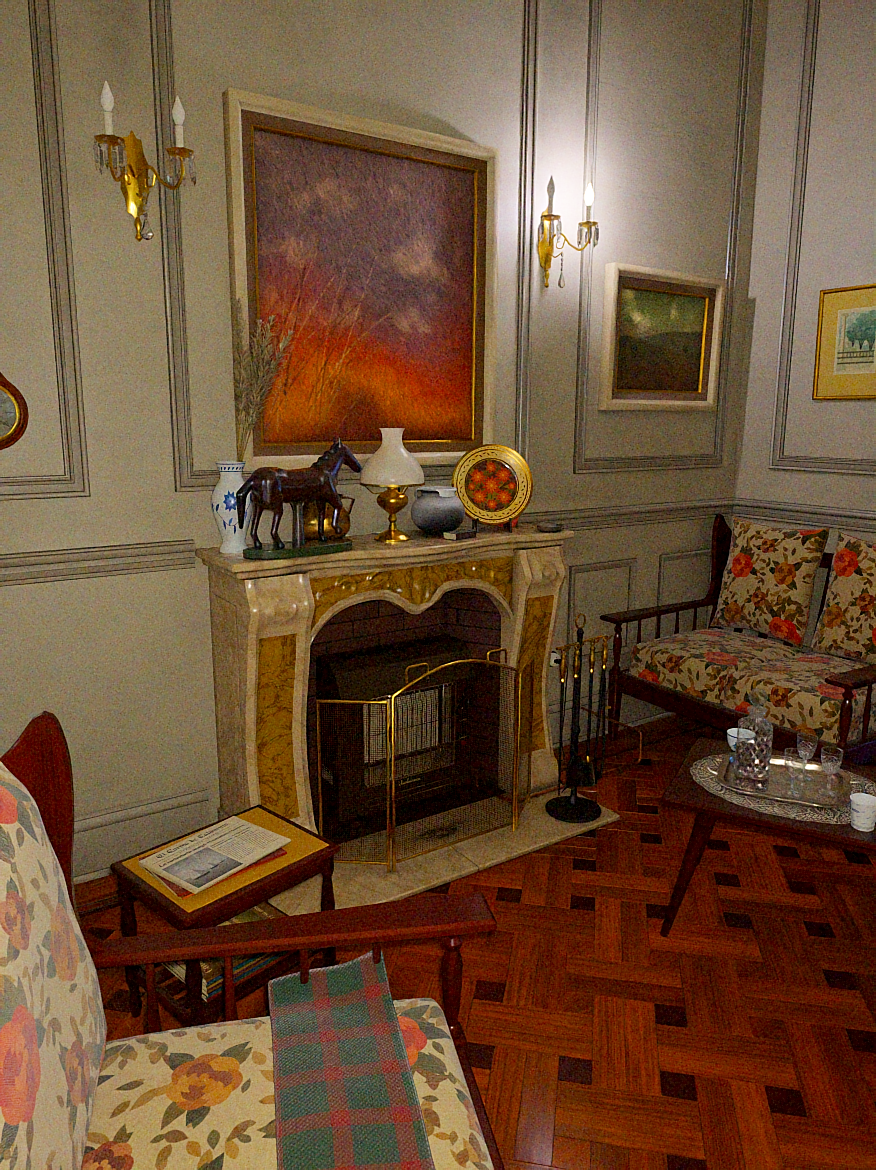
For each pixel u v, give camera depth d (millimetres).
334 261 2821
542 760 3316
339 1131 1147
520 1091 1852
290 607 2544
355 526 3052
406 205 2935
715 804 2273
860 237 3559
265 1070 1275
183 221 2543
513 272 3254
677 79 3561
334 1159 1105
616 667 3796
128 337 2511
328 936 1432
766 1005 2126
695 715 3433
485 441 3260
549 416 3476
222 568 2580
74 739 2619
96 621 2597
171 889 1869
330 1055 1296
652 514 3899
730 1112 1796
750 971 2258
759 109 3874
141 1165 1113
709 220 3811
